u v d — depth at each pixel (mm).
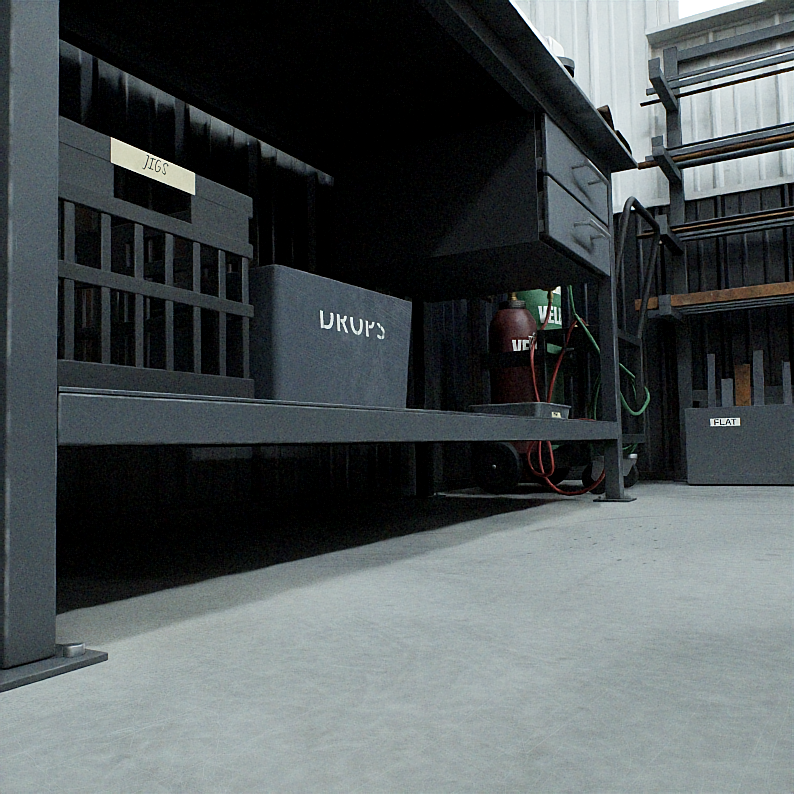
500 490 2311
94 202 751
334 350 1139
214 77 1503
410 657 555
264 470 1764
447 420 1122
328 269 2058
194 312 868
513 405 1697
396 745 392
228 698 472
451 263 1770
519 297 2595
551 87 1577
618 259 2204
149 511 1492
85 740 408
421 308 2272
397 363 1287
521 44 1404
